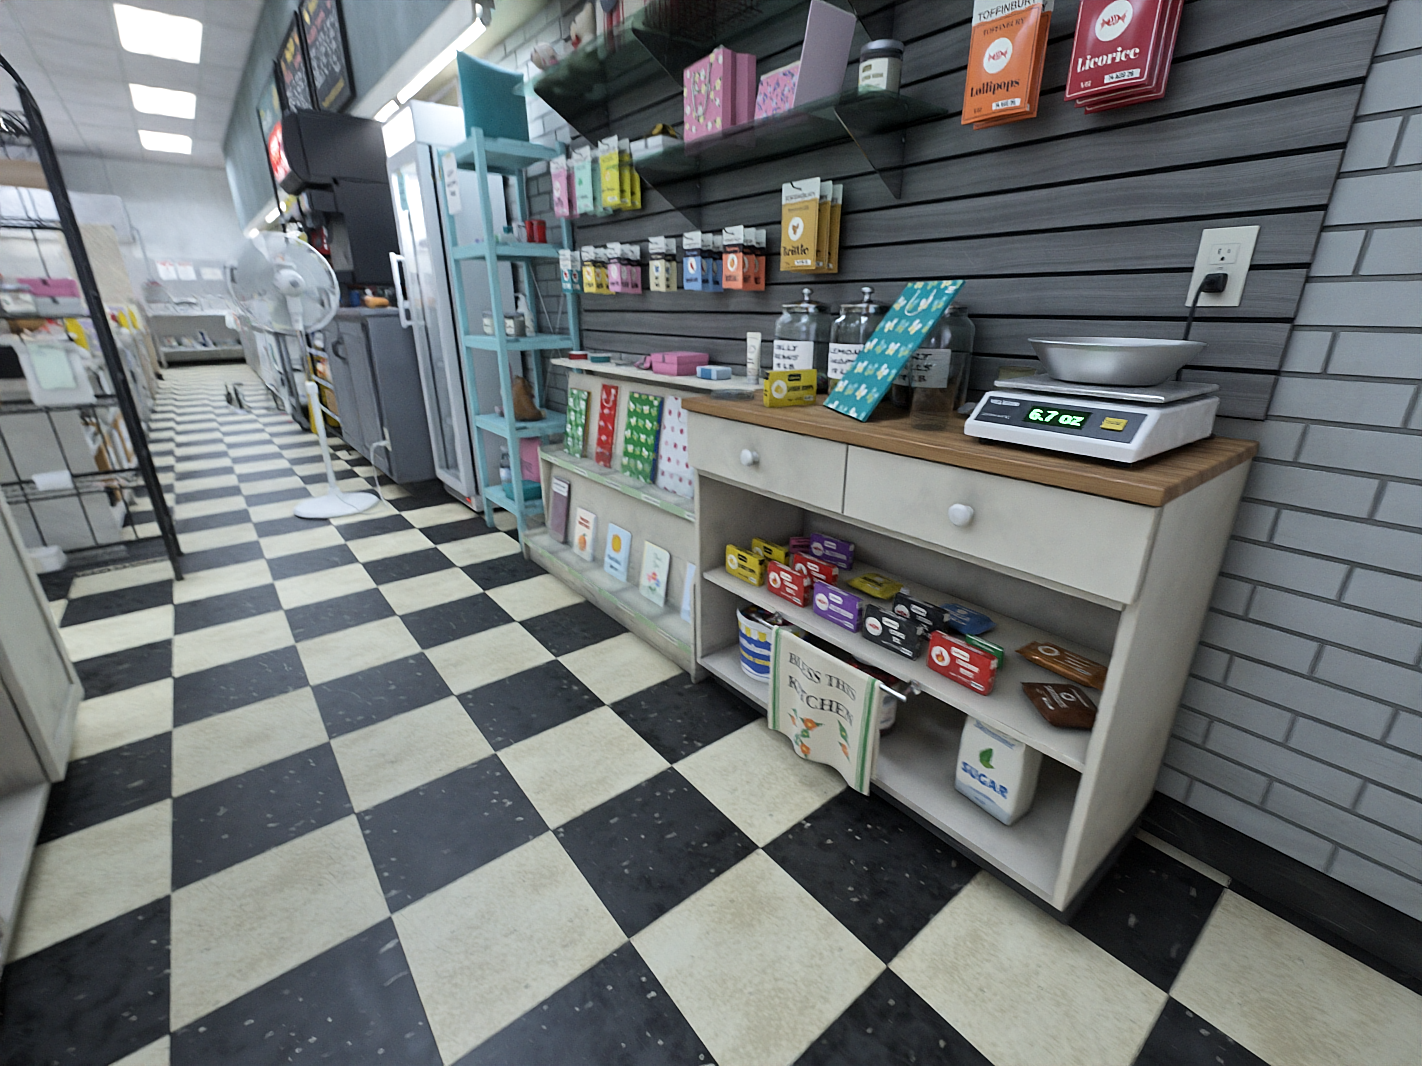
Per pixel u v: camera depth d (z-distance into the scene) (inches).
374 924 43.21
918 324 46.15
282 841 49.89
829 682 49.73
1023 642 50.96
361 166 133.82
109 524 104.00
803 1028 36.92
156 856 48.57
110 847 49.39
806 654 50.88
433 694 68.60
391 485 147.64
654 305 86.00
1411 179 32.66
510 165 103.47
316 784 55.80
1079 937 42.16
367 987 39.21
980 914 43.77
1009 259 48.61
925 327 45.04
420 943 41.90
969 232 50.55
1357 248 34.68
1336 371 36.35
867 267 58.60
